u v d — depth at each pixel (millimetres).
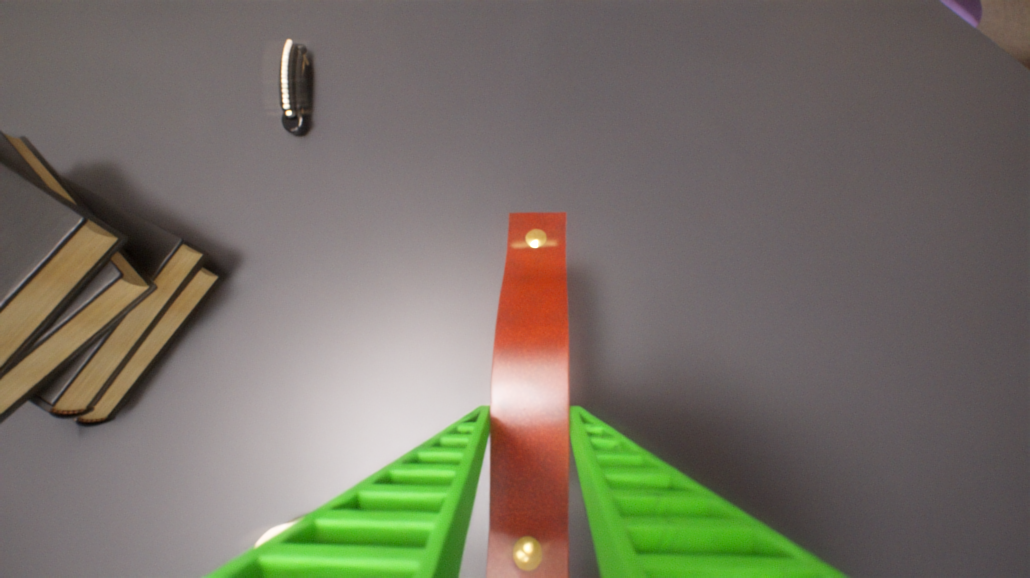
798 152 383
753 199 368
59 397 263
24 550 287
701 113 399
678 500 85
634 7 445
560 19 441
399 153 389
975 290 338
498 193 373
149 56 433
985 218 359
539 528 144
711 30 433
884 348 324
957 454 298
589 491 99
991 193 367
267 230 365
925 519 285
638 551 75
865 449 301
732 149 385
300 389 320
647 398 315
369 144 393
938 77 409
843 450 301
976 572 275
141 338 301
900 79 409
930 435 303
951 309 333
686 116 398
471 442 117
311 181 380
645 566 64
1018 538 281
